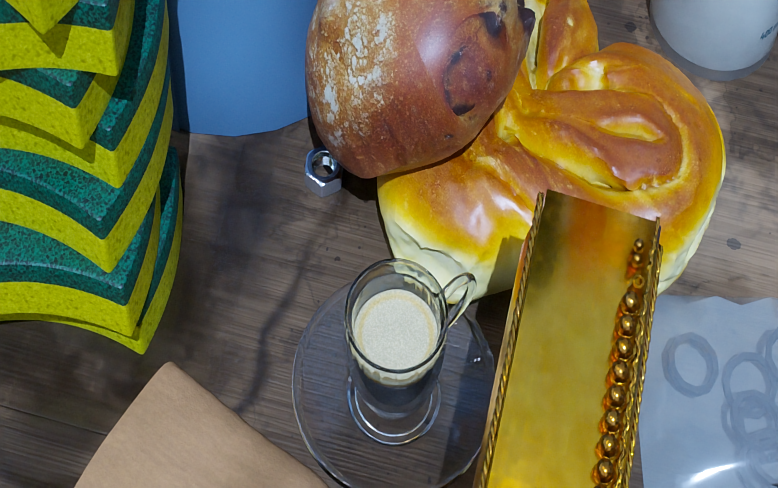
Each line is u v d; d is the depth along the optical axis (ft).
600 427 1.323
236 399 1.791
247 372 1.812
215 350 1.827
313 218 1.936
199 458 1.693
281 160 1.983
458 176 1.776
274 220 1.931
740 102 2.058
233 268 1.892
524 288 1.402
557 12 1.908
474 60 1.689
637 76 1.823
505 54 1.713
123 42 1.478
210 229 1.921
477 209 1.761
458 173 1.778
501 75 1.712
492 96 1.710
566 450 1.310
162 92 1.702
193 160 1.980
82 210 1.606
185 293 1.868
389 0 1.696
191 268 1.888
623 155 1.762
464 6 1.688
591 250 1.425
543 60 1.873
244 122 1.985
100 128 1.553
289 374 1.811
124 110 1.568
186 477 1.681
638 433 1.779
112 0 1.413
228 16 1.837
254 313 1.857
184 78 1.925
